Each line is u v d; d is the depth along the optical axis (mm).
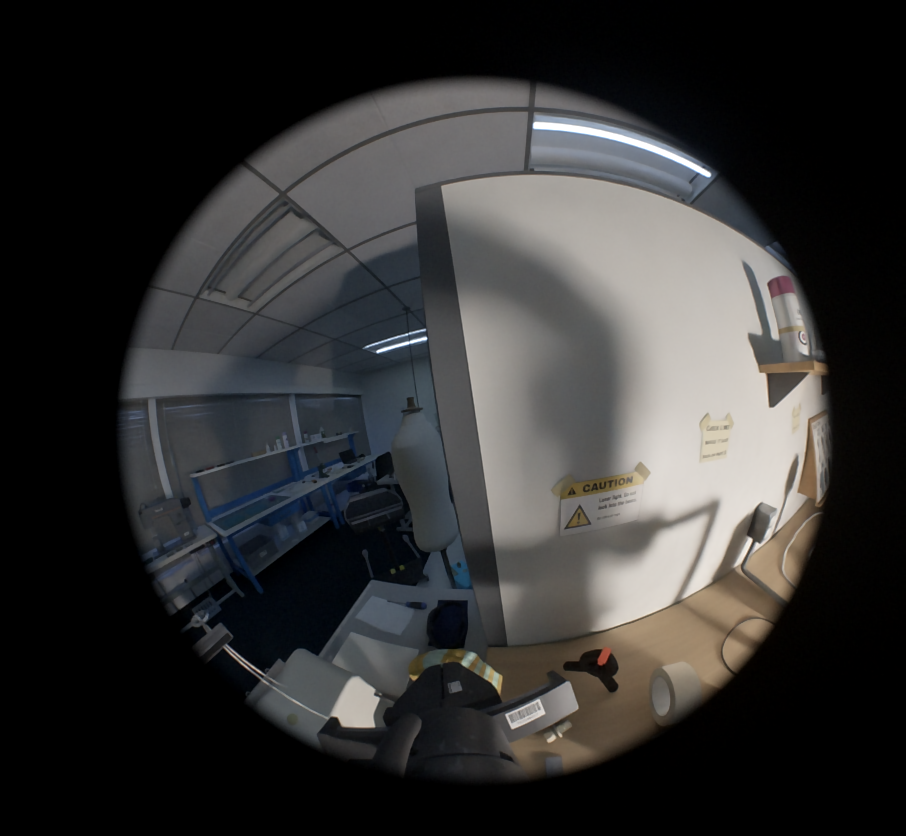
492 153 413
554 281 211
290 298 1131
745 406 187
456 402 248
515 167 495
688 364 201
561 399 234
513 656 284
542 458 247
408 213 756
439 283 227
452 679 83
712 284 163
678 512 235
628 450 233
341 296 1420
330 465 3161
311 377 2935
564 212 186
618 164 352
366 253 1005
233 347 1297
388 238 926
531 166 519
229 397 1449
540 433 243
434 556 1813
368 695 147
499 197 192
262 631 607
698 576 246
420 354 3986
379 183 496
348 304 1586
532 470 251
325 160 259
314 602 1077
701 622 170
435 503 788
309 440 2865
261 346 1611
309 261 889
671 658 141
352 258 1008
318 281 1100
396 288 1564
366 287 1418
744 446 197
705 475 219
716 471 215
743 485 206
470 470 260
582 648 261
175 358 660
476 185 189
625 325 208
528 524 263
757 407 179
